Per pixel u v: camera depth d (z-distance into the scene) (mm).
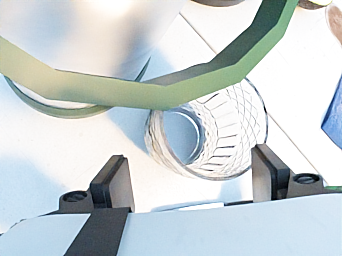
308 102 374
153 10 112
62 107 217
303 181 100
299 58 386
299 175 104
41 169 227
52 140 238
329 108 386
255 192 137
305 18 412
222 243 50
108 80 71
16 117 227
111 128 264
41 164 228
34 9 82
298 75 377
